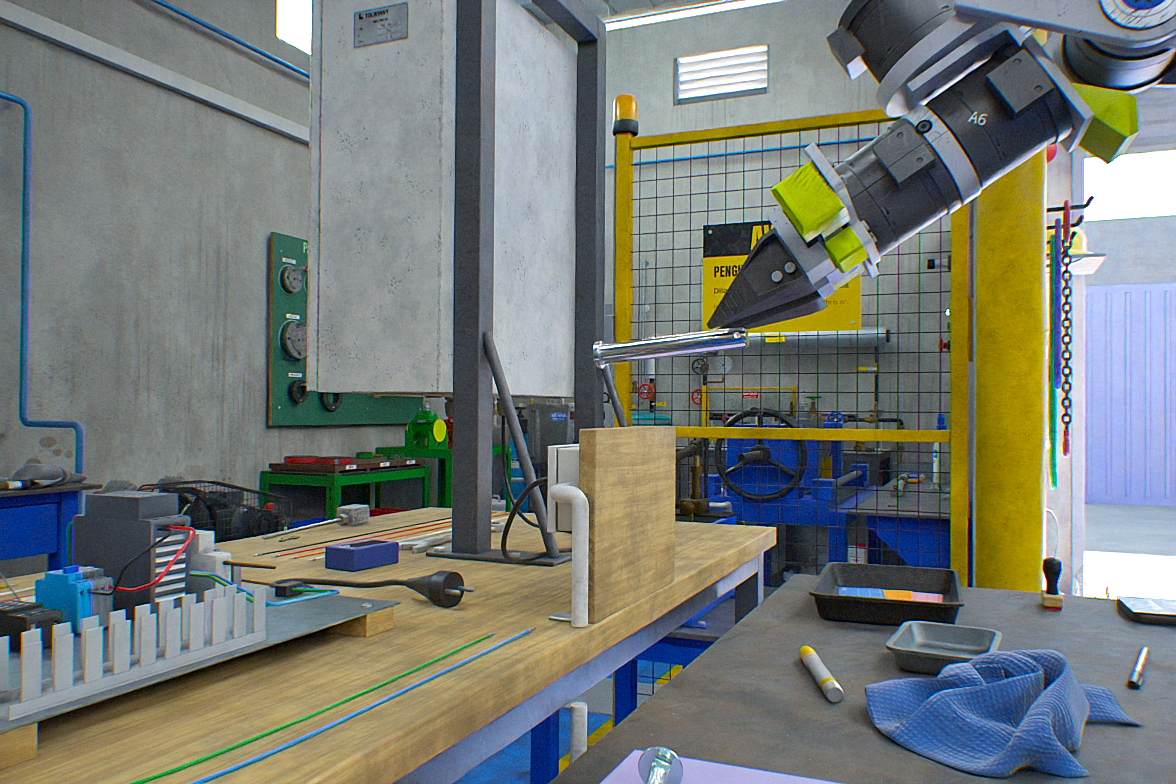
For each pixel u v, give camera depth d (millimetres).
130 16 3440
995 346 2004
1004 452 1988
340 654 739
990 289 2016
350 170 1274
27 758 511
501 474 6092
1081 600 1274
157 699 621
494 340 1346
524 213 1433
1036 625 1121
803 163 5390
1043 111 451
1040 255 1991
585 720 836
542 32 1489
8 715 513
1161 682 886
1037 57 449
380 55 1256
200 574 782
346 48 1279
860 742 718
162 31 3573
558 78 1546
